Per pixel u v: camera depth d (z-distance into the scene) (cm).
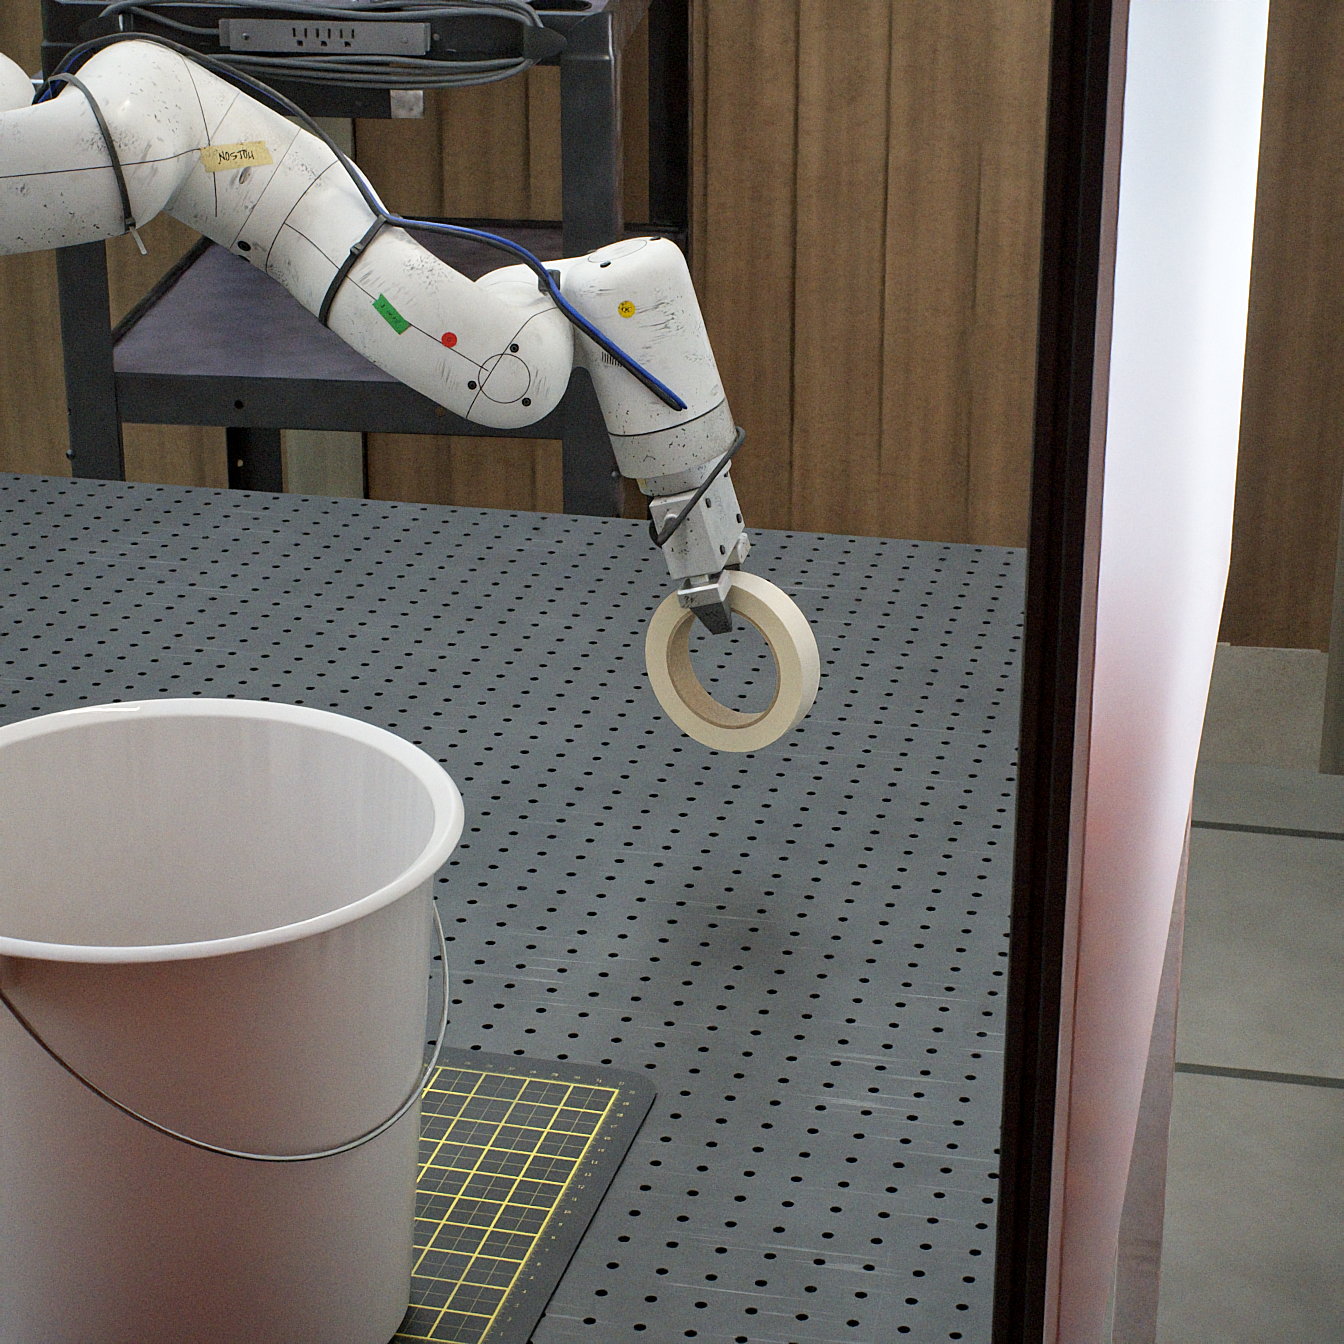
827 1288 164.6
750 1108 180.9
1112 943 143.0
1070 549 116.2
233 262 380.8
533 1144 177.0
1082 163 111.1
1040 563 116.7
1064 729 118.9
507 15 317.3
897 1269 166.2
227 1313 150.9
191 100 192.7
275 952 143.5
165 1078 144.5
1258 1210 318.0
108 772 165.0
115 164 186.4
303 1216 150.5
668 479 200.8
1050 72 110.1
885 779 221.0
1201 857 389.7
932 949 198.3
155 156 187.3
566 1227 169.4
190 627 246.0
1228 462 237.1
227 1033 144.2
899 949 198.3
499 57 321.1
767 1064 185.4
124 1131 145.7
